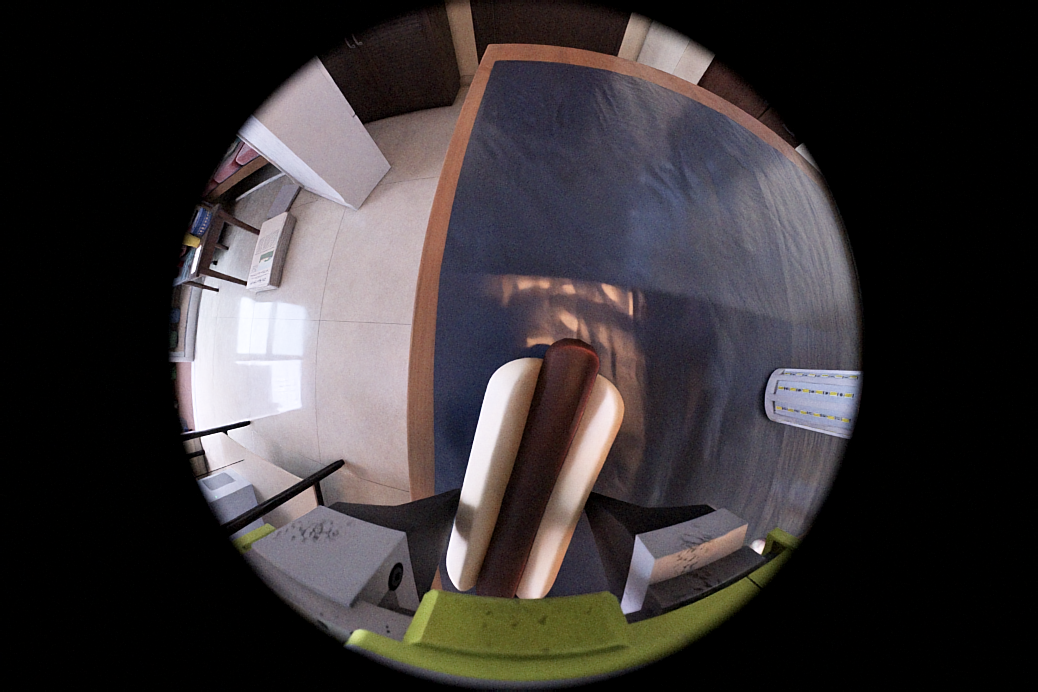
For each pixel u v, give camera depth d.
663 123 0.130
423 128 0.952
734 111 0.139
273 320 0.890
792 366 0.117
